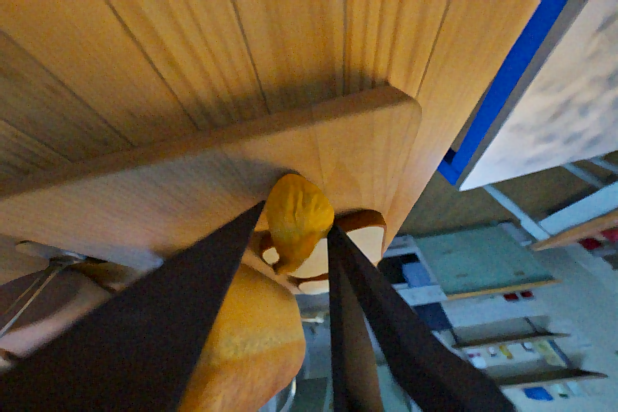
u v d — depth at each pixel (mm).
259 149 69
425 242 2321
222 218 105
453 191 1695
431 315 1763
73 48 55
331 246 85
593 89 190
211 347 97
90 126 74
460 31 62
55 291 163
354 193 100
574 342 1890
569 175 1704
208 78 65
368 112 62
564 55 159
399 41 63
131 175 72
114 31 53
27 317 146
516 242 2141
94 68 59
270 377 137
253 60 62
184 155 68
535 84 178
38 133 73
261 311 149
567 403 1643
